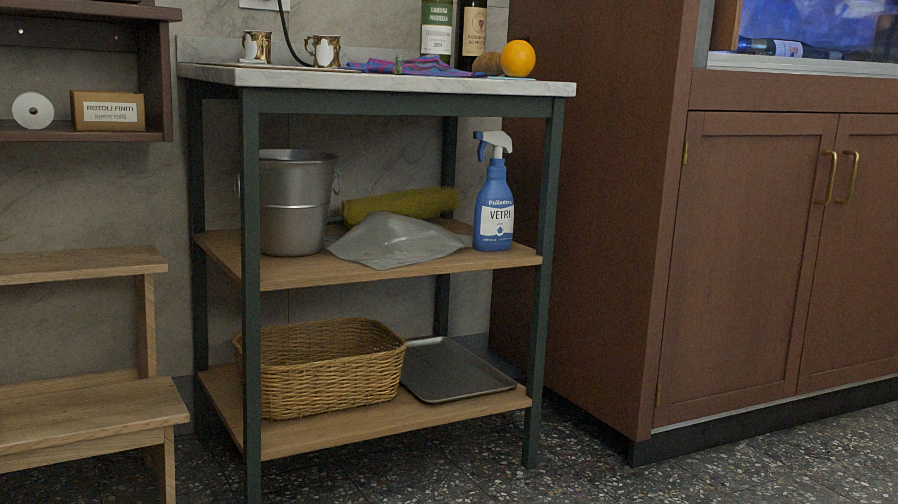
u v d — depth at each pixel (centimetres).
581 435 203.6
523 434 184.4
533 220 208.4
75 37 162.4
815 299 199.5
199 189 178.3
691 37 160.4
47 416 146.0
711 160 171.7
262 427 160.3
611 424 186.1
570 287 196.2
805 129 183.5
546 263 173.5
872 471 192.9
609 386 185.7
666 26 162.0
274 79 133.9
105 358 180.9
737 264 183.3
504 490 175.1
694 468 189.4
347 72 144.5
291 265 155.1
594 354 189.8
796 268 194.1
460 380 188.8
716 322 184.2
